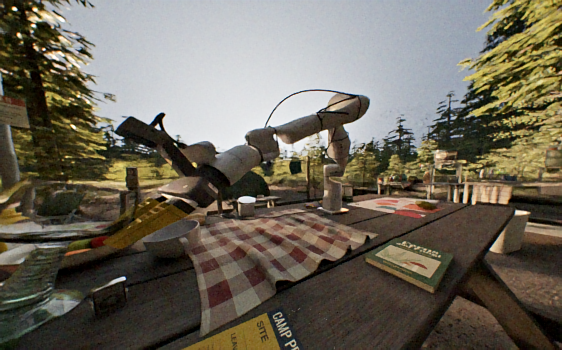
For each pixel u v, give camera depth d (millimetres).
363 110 406
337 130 519
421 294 242
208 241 454
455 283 266
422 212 738
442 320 740
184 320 206
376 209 818
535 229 1544
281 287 265
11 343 170
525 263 1183
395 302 228
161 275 303
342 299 235
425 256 330
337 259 342
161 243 323
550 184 1397
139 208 193
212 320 204
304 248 371
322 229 525
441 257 325
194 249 405
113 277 298
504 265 1163
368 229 529
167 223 169
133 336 186
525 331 467
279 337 181
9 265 259
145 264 341
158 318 209
